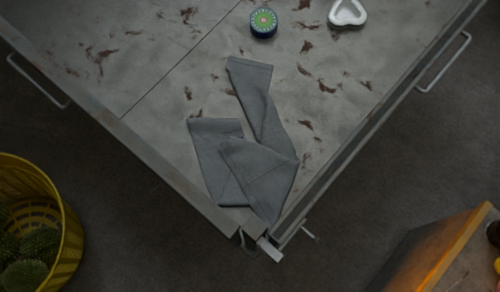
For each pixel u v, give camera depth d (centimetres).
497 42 258.7
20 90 251.1
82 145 241.3
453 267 146.8
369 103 163.8
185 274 220.8
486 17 263.7
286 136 158.9
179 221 228.6
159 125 161.5
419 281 154.5
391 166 237.0
